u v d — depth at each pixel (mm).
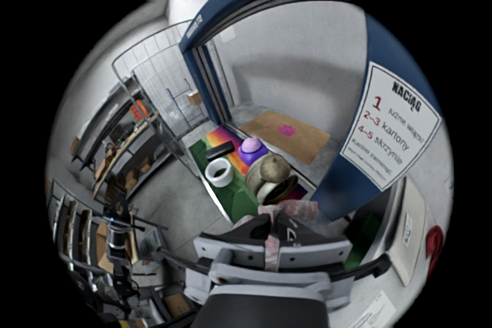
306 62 321
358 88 229
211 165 439
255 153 379
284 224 96
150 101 1289
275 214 114
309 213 121
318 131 494
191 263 59
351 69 192
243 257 54
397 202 159
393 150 64
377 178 105
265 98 748
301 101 534
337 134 482
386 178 89
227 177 411
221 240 61
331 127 488
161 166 1954
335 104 380
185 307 555
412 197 116
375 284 84
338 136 484
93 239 617
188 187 1511
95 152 886
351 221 558
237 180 436
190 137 689
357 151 120
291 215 126
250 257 54
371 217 390
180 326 99
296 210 124
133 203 1641
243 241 61
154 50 669
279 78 518
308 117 577
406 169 52
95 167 925
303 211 122
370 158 105
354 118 98
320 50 220
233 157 501
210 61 365
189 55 286
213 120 674
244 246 56
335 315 85
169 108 1717
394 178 75
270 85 614
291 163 430
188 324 124
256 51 440
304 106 544
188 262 59
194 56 303
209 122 737
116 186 1356
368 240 444
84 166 685
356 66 163
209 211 1267
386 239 133
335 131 482
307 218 124
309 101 492
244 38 383
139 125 1146
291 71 423
